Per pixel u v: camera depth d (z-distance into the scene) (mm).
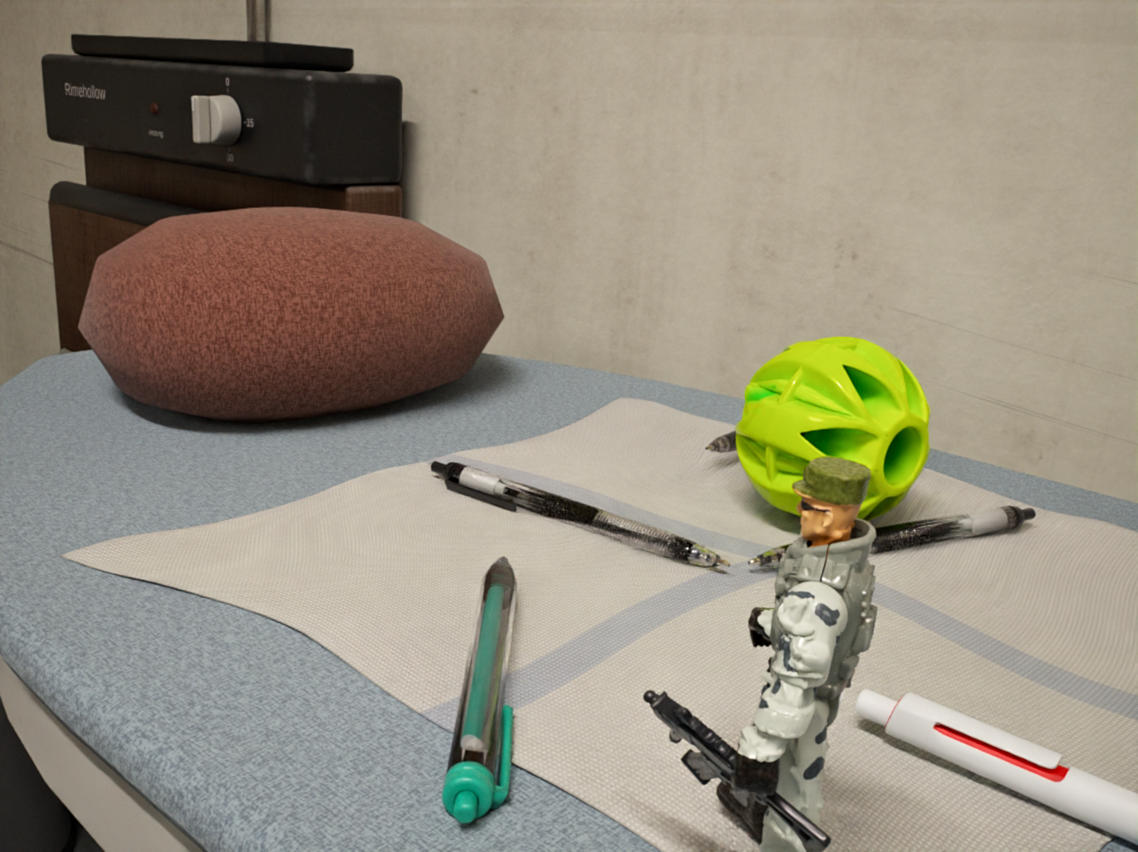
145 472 443
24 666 311
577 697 299
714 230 688
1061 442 571
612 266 749
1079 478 568
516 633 331
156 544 373
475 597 353
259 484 438
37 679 305
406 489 439
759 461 417
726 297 692
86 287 1015
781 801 194
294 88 763
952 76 573
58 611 328
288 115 774
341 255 497
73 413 510
